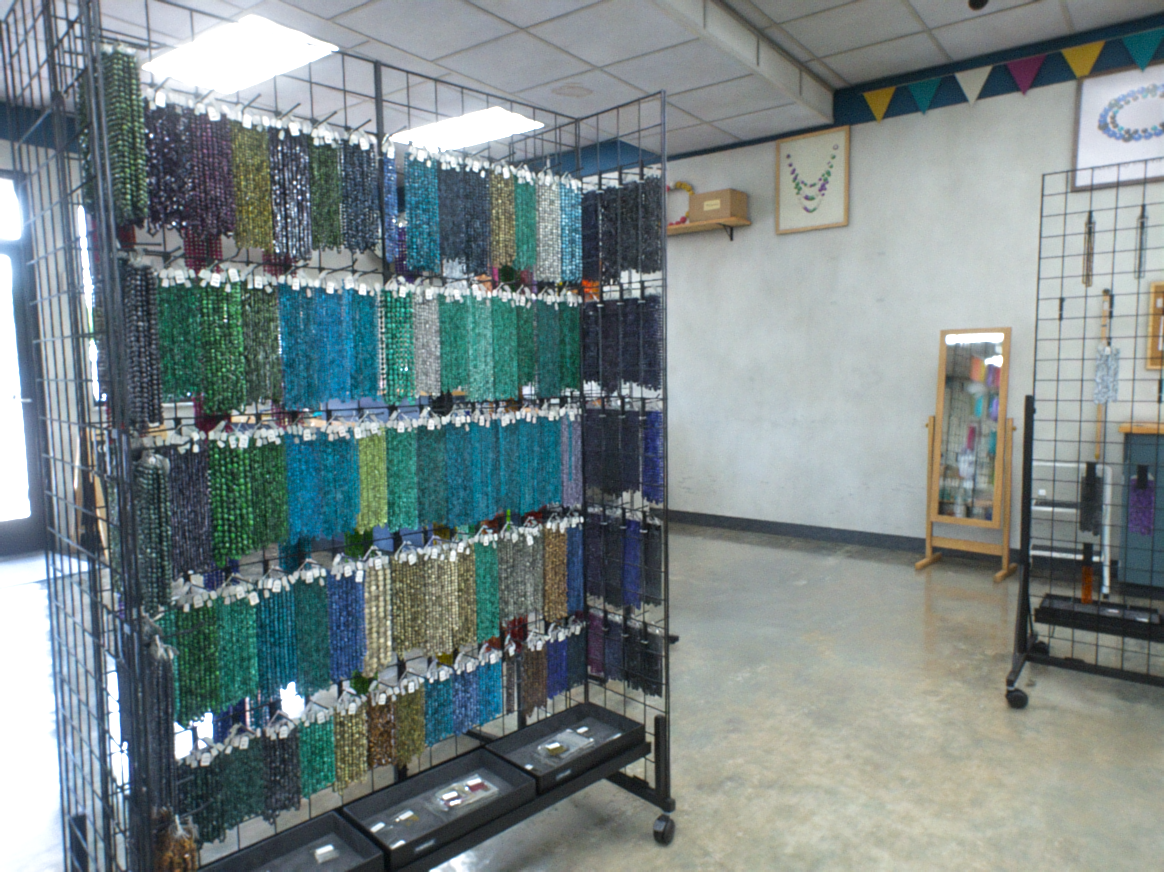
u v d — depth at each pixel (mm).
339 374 1700
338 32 4263
